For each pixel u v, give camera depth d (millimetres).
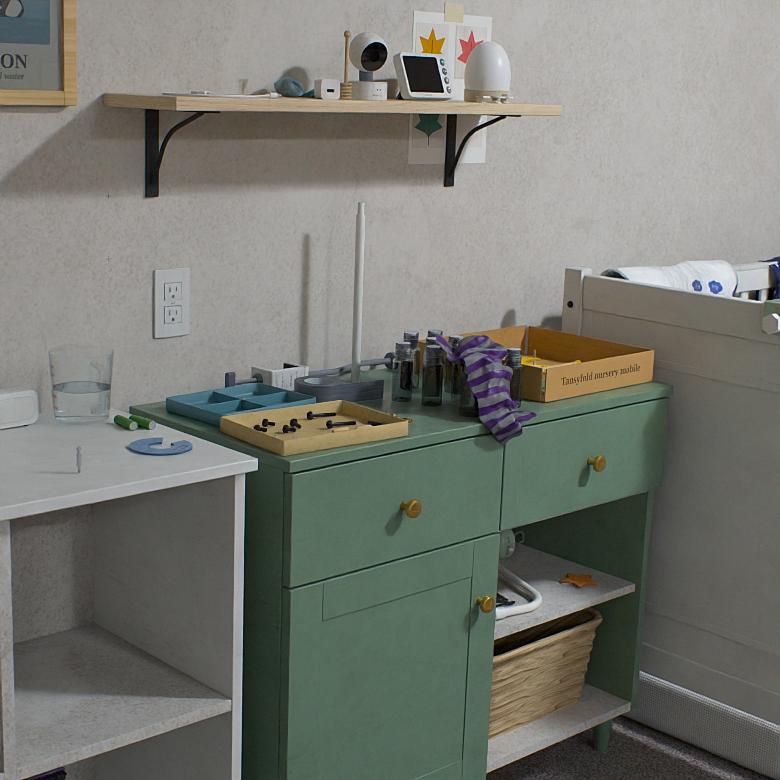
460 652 2363
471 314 2869
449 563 2300
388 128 2626
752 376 2573
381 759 2278
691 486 2702
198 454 2009
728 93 3332
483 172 2819
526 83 2856
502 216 2879
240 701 2089
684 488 2715
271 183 2466
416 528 2235
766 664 2624
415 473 2211
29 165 2146
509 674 2575
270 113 2437
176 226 2348
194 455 2003
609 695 2799
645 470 2628
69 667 2168
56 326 2229
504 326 2944
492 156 2828
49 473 1888
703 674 2727
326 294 2597
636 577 2726
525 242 2941
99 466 1930
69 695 2071
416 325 2769
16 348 2188
